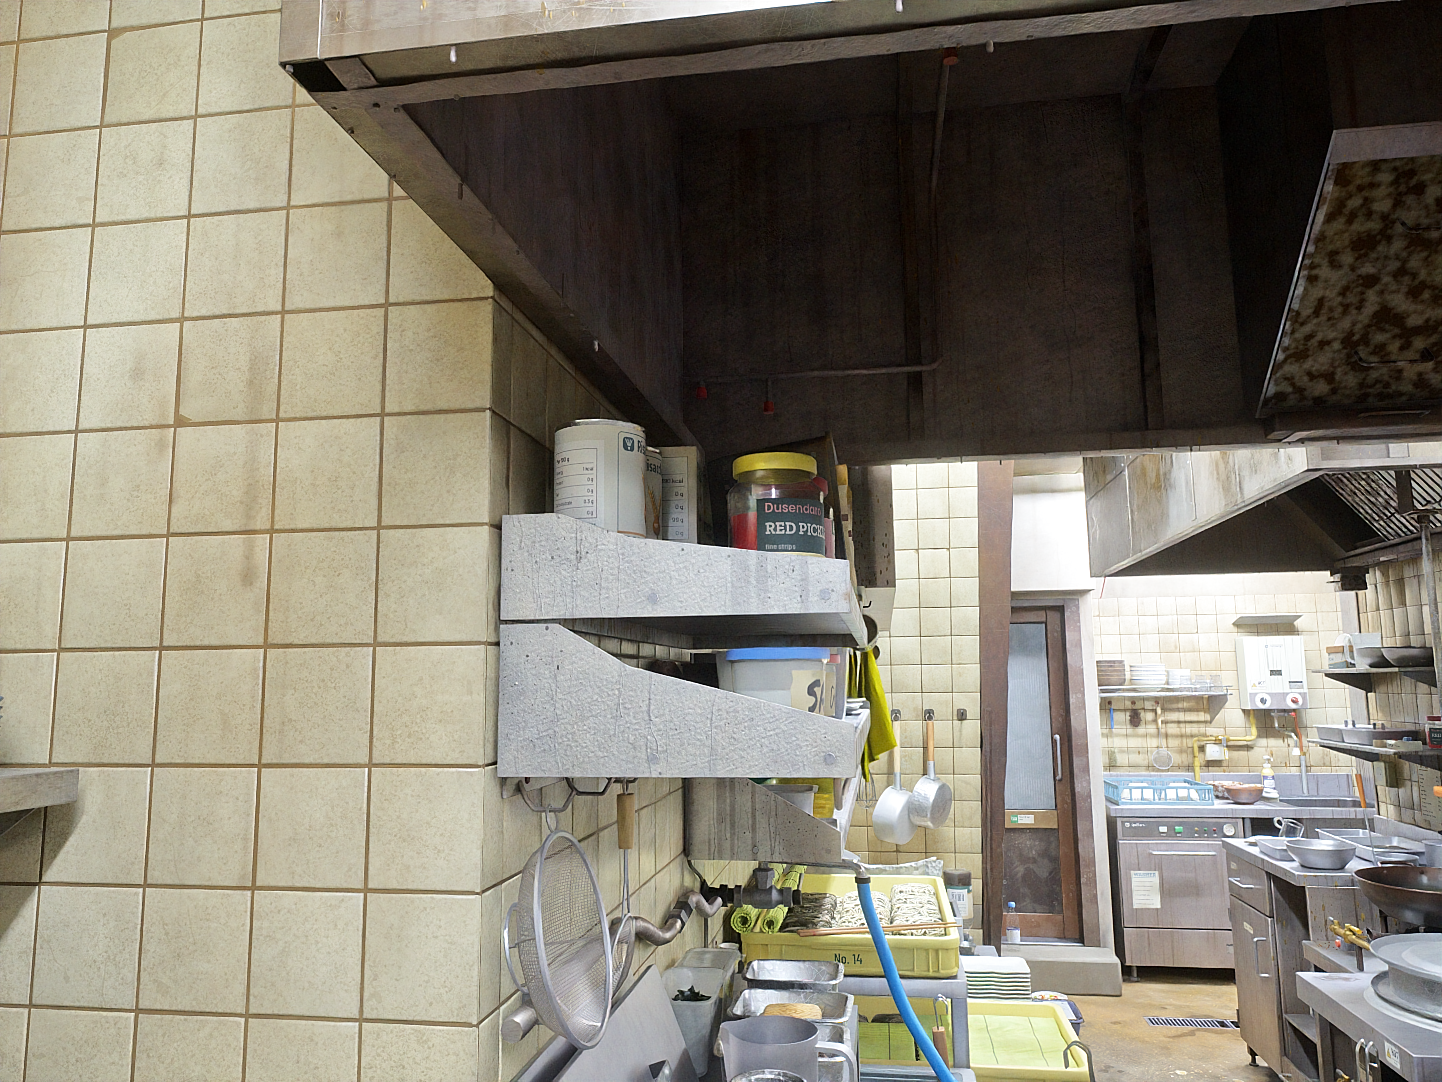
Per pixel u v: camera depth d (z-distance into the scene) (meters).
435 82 0.592
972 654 3.411
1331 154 1.267
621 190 1.342
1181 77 1.644
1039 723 5.160
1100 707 5.558
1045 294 1.662
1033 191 1.690
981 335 1.668
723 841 1.641
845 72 1.619
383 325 0.913
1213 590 5.553
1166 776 5.426
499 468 0.898
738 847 1.636
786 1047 1.021
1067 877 5.025
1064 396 1.635
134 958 0.864
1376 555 3.560
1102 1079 3.652
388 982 0.827
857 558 1.694
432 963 0.824
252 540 0.902
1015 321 1.662
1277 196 1.425
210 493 0.914
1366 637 3.892
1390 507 3.324
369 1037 0.824
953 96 1.689
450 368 0.895
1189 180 1.651
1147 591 5.605
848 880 2.572
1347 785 5.285
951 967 1.940
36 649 0.921
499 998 0.862
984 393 1.653
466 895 0.829
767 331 1.725
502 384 0.913
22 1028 0.871
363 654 0.871
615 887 1.232
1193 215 1.642
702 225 1.771
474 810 0.837
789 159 1.763
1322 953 3.029
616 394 1.241
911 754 3.526
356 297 0.920
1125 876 4.852
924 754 3.520
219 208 0.954
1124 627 5.597
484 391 0.887
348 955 0.836
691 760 0.831
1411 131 1.240
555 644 0.863
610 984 0.928
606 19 0.547
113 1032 0.857
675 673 1.553
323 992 0.835
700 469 1.155
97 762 0.895
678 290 1.715
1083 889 4.879
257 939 0.850
